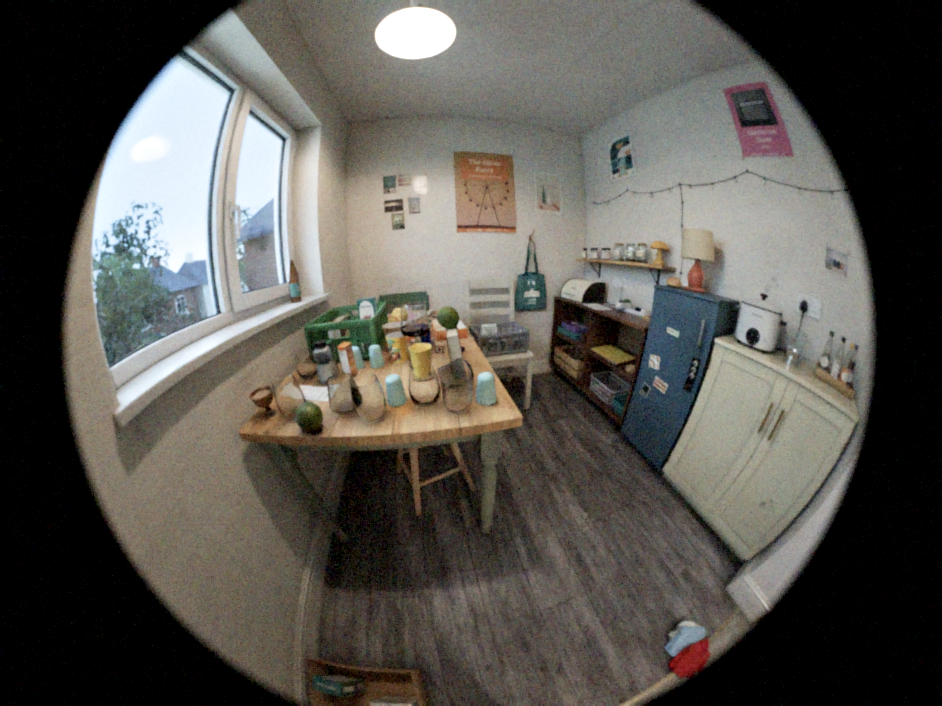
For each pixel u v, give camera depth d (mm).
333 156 1133
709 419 663
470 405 597
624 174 1279
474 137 1497
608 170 1427
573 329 1864
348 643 269
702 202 765
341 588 500
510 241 1839
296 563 440
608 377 1792
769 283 482
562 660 223
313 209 1031
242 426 462
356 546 713
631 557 567
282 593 287
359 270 1690
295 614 263
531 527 834
